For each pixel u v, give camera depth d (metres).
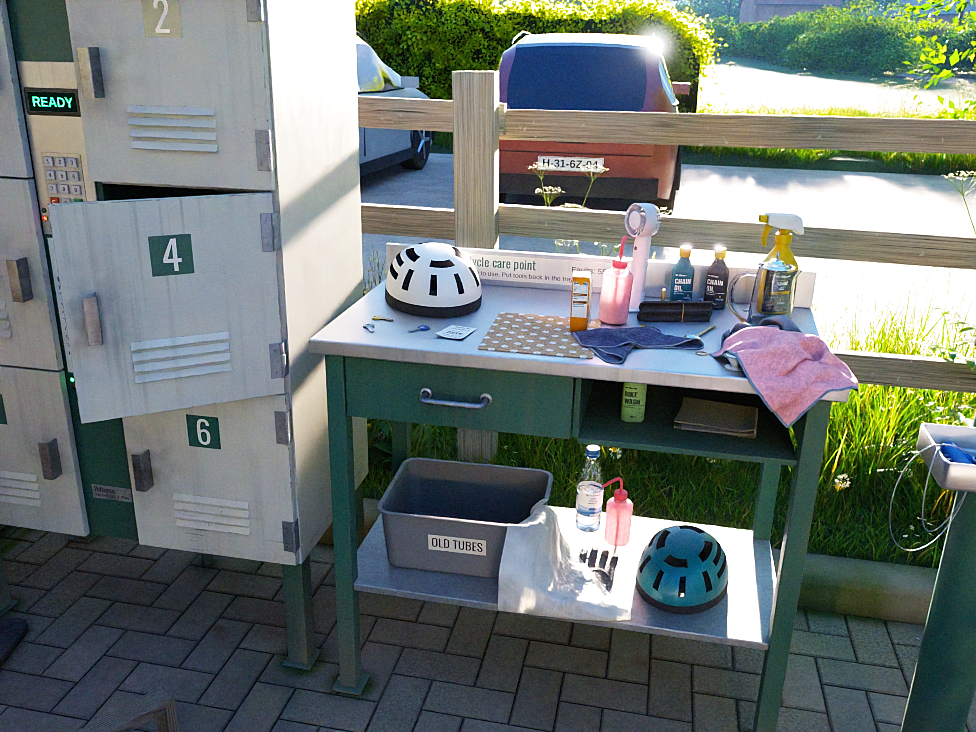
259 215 1.654
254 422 1.832
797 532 1.646
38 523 2.053
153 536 1.991
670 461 2.879
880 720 1.953
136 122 1.654
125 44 1.611
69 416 1.940
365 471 2.350
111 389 1.637
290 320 1.777
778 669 1.754
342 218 2.013
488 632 2.217
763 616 1.835
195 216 1.603
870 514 2.584
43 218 1.789
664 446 1.662
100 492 2.010
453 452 2.883
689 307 1.847
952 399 3.021
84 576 2.416
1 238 1.809
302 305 1.830
